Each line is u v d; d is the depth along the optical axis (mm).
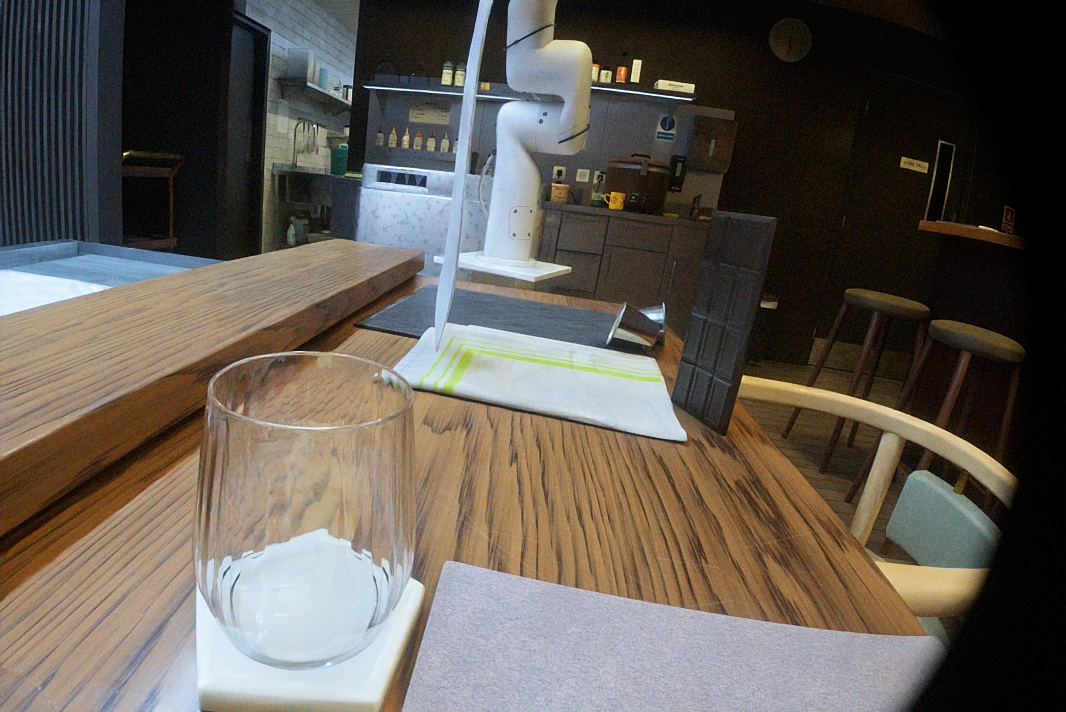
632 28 3383
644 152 3569
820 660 187
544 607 210
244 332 388
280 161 5073
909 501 724
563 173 3710
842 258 3459
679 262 3120
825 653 190
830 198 3370
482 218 1952
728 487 332
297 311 464
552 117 956
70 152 1742
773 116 3327
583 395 454
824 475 2020
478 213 1948
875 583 242
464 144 432
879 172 3263
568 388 467
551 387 464
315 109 5622
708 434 412
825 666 183
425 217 1981
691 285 3137
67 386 266
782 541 277
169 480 275
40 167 1784
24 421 225
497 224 1041
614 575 242
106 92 1697
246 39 4282
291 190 4999
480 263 1031
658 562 254
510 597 214
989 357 1299
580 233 3201
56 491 227
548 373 500
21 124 1775
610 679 178
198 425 337
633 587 235
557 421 407
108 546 221
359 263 751
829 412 835
